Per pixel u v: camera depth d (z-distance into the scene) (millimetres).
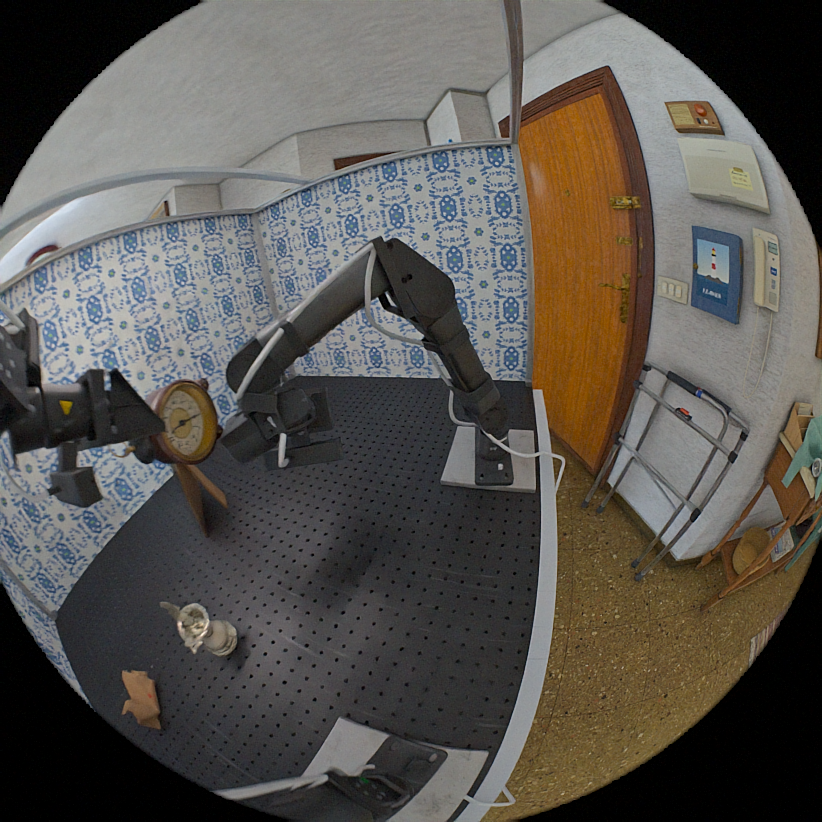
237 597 331
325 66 645
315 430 444
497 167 557
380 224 752
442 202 663
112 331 440
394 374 1012
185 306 665
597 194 793
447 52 597
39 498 67
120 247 399
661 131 295
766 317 238
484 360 869
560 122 719
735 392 426
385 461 622
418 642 270
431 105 1255
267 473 627
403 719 165
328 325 319
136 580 305
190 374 712
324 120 1294
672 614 470
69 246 227
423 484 543
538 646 228
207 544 429
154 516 486
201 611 240
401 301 319
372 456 643
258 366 285
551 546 366
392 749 116
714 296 418
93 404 137
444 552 399
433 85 970
